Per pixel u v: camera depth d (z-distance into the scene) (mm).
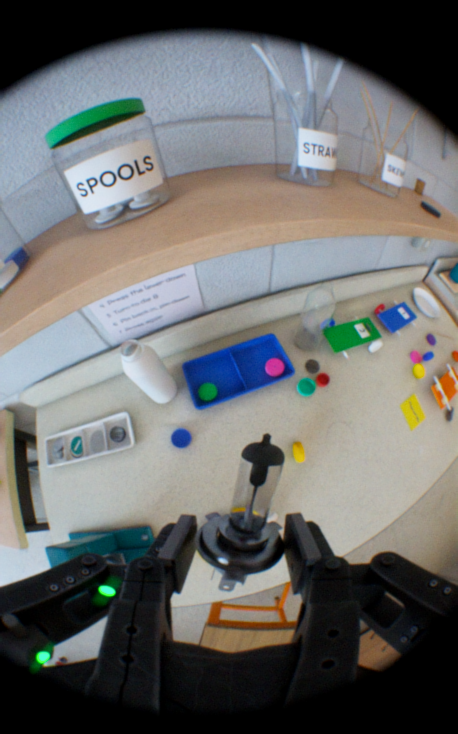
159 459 430
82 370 467
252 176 174
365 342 440
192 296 437
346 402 418
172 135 157
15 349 372
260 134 168
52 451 463
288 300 477
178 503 385
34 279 136
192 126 149
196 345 530
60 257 142
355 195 142
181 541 68
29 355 406
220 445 426
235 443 423
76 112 81
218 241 118
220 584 76
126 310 412
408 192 186
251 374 480
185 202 147
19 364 413
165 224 130
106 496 405
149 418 473
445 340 421
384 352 450
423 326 458
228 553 69
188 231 119
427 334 444
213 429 443
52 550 211
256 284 458
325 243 385
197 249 120
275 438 415
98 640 523
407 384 401
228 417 449
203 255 125
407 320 449
